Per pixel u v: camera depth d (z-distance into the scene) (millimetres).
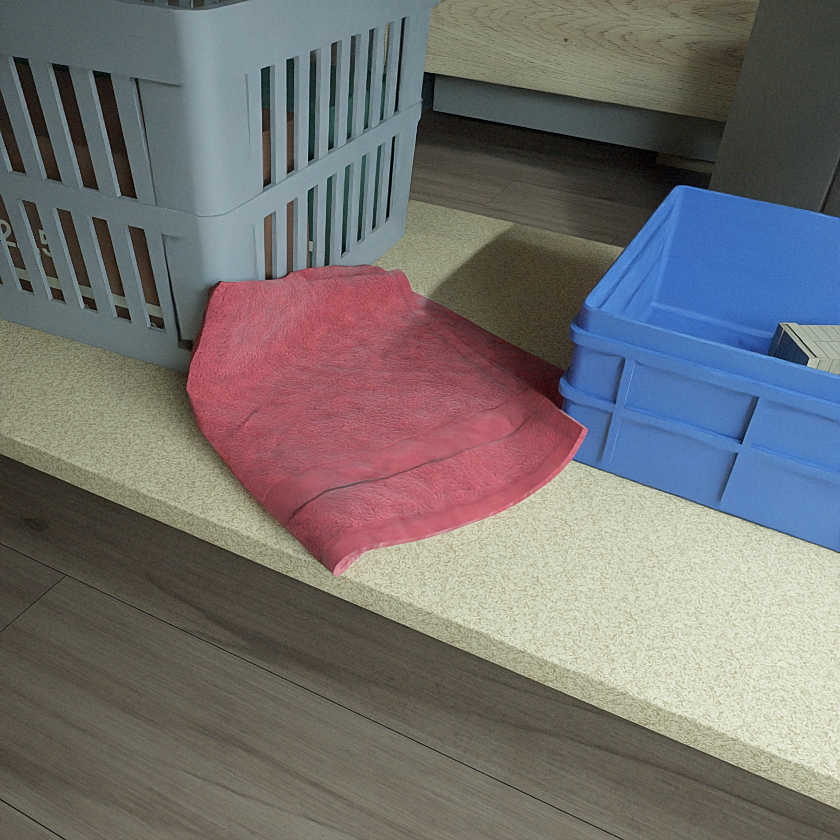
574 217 1621
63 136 390
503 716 683
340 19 426
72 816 596
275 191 426
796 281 504
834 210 792
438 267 598
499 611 332
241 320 409
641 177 1845
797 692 307
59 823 592
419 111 580
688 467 383
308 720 671
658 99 1555
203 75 339
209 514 371
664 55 1510
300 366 447
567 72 1603
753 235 502
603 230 1573
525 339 517
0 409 428
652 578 352
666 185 1807
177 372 466
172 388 452
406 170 597
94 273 441
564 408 402
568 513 384
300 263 483
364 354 462
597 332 368
